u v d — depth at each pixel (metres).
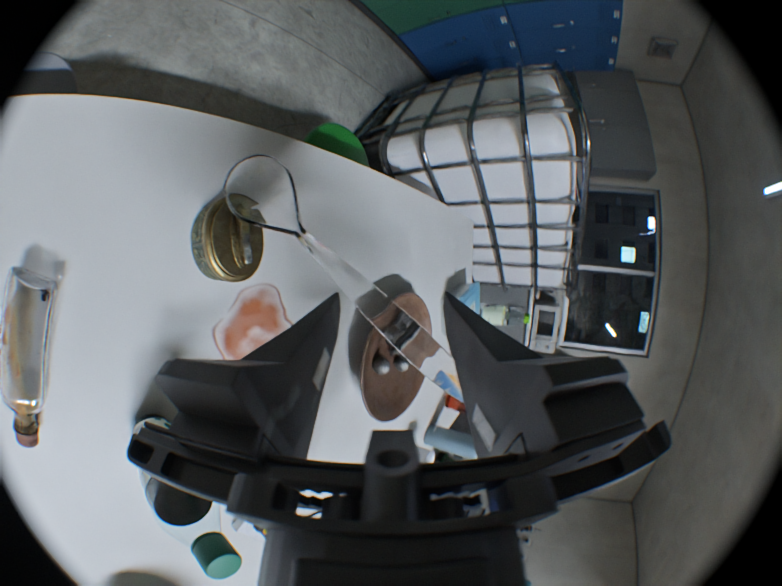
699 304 1.510
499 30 1.245
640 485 1.816
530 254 1.298
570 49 1.207
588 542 1.572
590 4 0.677
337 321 0.121
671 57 0.836
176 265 0.195
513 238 1.251
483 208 1.160
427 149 1.011
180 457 0.054
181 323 0.203
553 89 0.864
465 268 0.880
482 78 1.069
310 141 0.631
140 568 0.103
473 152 0.890
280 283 0.299
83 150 0.098
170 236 0.187
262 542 0.264
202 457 0.054
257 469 0.055
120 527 0.108
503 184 0.994
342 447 0.417
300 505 0.059
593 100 1.670
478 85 1.112
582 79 1.665
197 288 0.215
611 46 0.967
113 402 0.141
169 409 0.189
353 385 0.432
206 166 0.203
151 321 0.177
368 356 0.436
